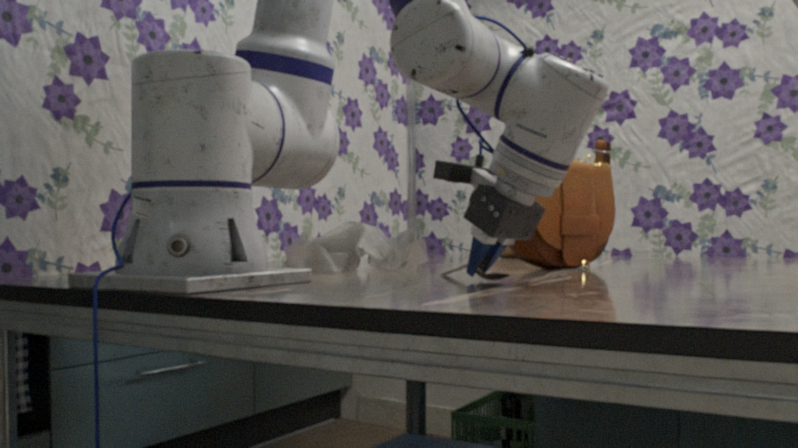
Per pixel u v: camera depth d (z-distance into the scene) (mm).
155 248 915
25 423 1960
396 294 837
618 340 577
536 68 953
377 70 2052
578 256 1303
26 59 1185
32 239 1193
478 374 652
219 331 820
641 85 1838
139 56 951
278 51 1093
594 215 1325
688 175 1779
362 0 1993
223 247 933
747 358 527
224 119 954
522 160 960
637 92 1843
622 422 1988
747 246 1709
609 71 1880
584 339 592
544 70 940
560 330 602
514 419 2325
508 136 976
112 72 1325
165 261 909
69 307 967
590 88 927
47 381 2017
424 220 2170
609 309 666
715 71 1745
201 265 915
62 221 1239
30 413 1973
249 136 1000
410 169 2173
